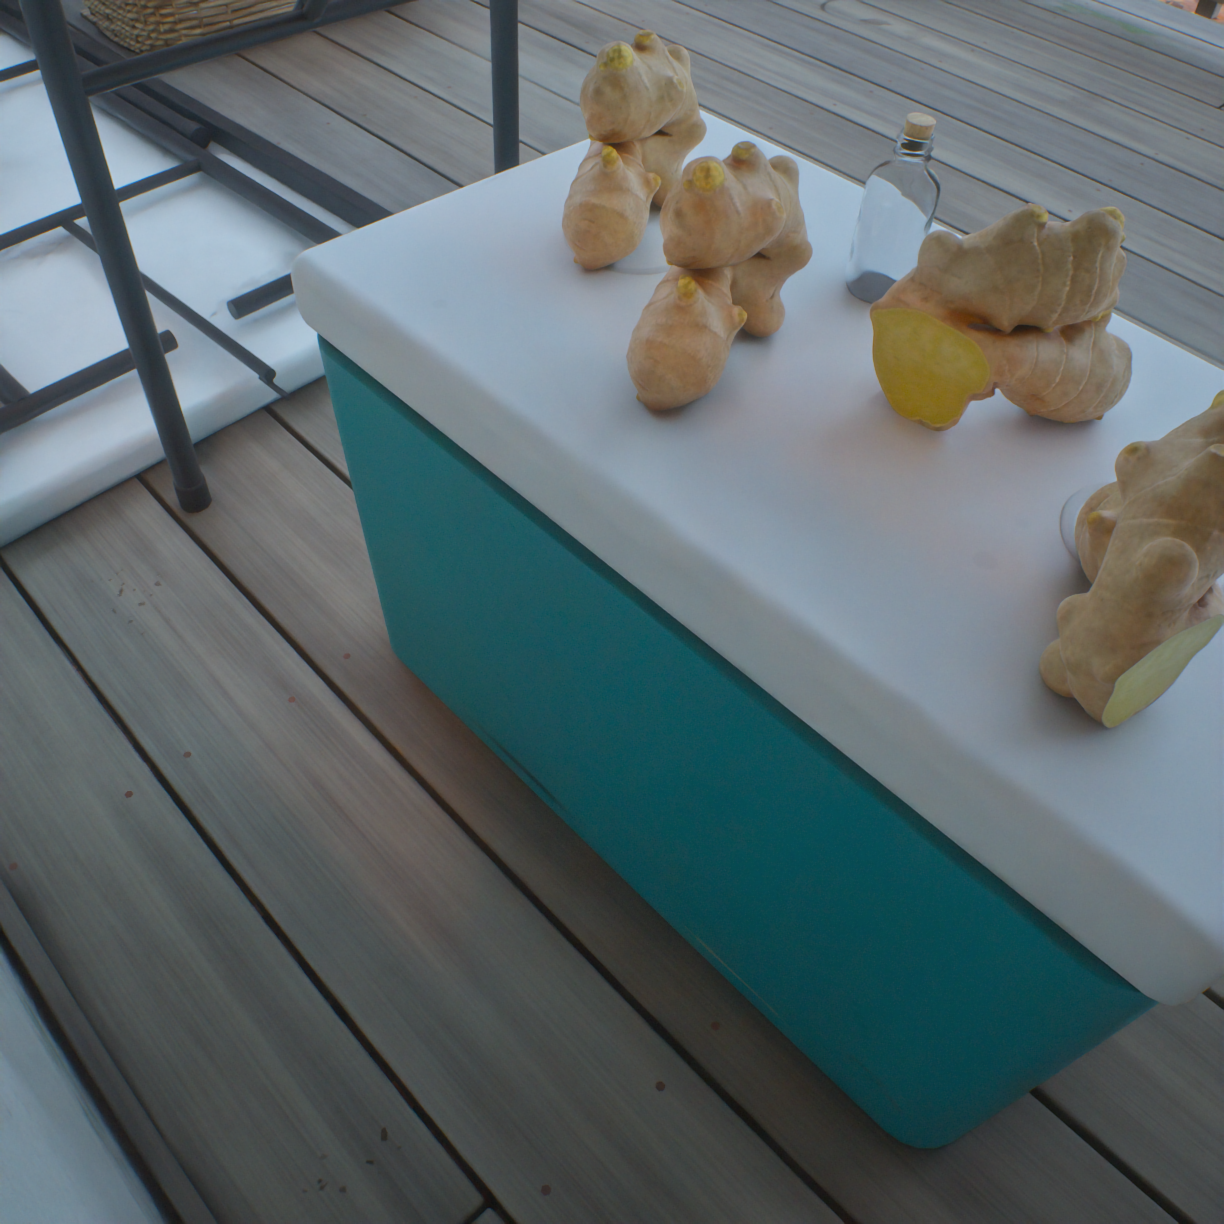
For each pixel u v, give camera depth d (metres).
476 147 1.444
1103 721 0.392
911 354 0.504
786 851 0.528
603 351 0.553
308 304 0.612
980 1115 0.552
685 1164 0.617
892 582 0.453
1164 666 0.385
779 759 0.485
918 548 0.468
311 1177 0.602
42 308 1.087
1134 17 1.939
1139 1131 0.635
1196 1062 0.665
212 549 0.928
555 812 0.763
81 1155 0.499
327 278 0.592
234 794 0.768
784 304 0.590
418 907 0.718
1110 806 0.384
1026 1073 0.483
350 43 1.671
